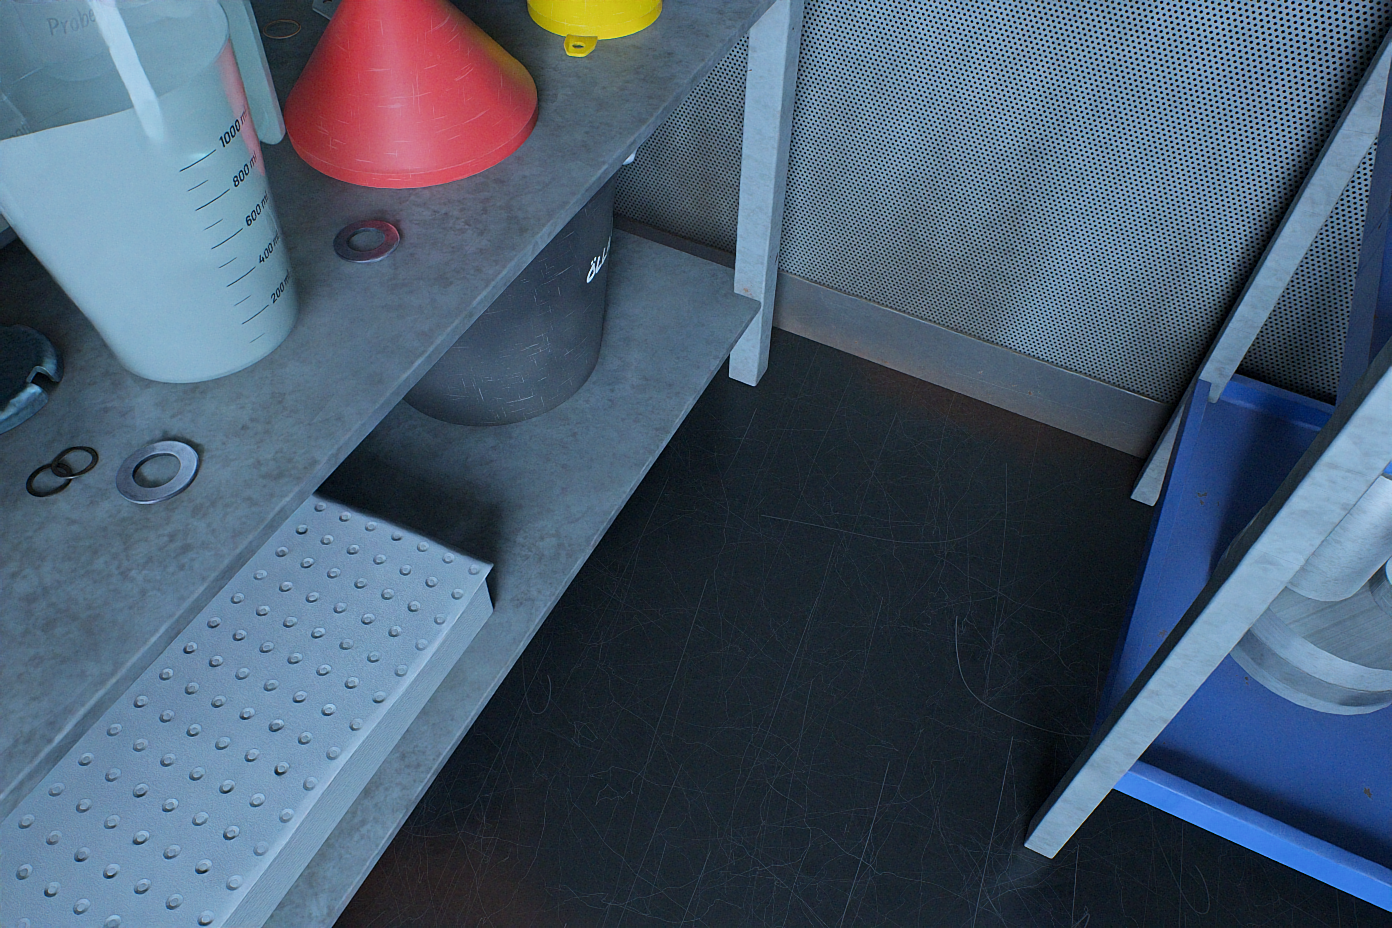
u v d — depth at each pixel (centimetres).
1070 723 92.8
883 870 84.4
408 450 93.9
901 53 92.6
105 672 42.4
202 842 66.0
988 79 90.6
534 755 89.8
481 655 81.2
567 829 85.8
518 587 85.1
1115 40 83.5
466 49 62.9
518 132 65.1
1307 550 50.3
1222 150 85.8
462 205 62.0
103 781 68.3
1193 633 58.2
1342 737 75.4
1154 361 103.3
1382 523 67.4
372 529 81.4
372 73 60.8
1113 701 74.3
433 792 87.5
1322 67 78.1
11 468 48.8
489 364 88.2
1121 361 105.1
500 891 82.6
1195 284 95.4
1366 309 49.0
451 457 93.5
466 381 89.8
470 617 79.8
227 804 67.5
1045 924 82.1
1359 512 67.7
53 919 62.9
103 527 46.9
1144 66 83.9
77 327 54.8
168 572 45.5
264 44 72.7
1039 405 113.6
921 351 115.9
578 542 88.1
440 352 55.4
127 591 44.8
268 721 71.2
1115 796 88.7
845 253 111.5
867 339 118.4
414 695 76.0
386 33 60.3
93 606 44.3
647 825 86.2
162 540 46.5
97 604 44.4
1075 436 114.2
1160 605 82.0
